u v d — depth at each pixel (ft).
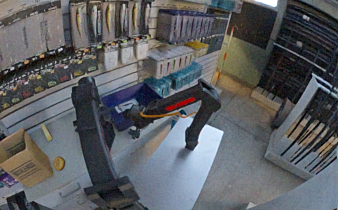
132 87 3.198
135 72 3.676
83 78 1.138
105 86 3.044
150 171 1.848
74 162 1.581
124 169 2.621
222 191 3.819
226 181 4.186
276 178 4.169
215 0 4.092
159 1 3.150
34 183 0.763
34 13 0.842
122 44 2.365
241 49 9.944
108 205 0.511
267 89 9.500
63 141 1.807
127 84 3.626
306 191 1.279
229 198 3.567
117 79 3.267
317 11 5.358
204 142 2.527
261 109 8.316
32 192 0.611
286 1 6.051
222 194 3.713
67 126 2.117
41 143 1.502
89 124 0.737
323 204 0.645
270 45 8.413
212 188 3.917
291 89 7.437
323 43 5.374
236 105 8.324
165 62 3.566
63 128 2.036
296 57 7.386
